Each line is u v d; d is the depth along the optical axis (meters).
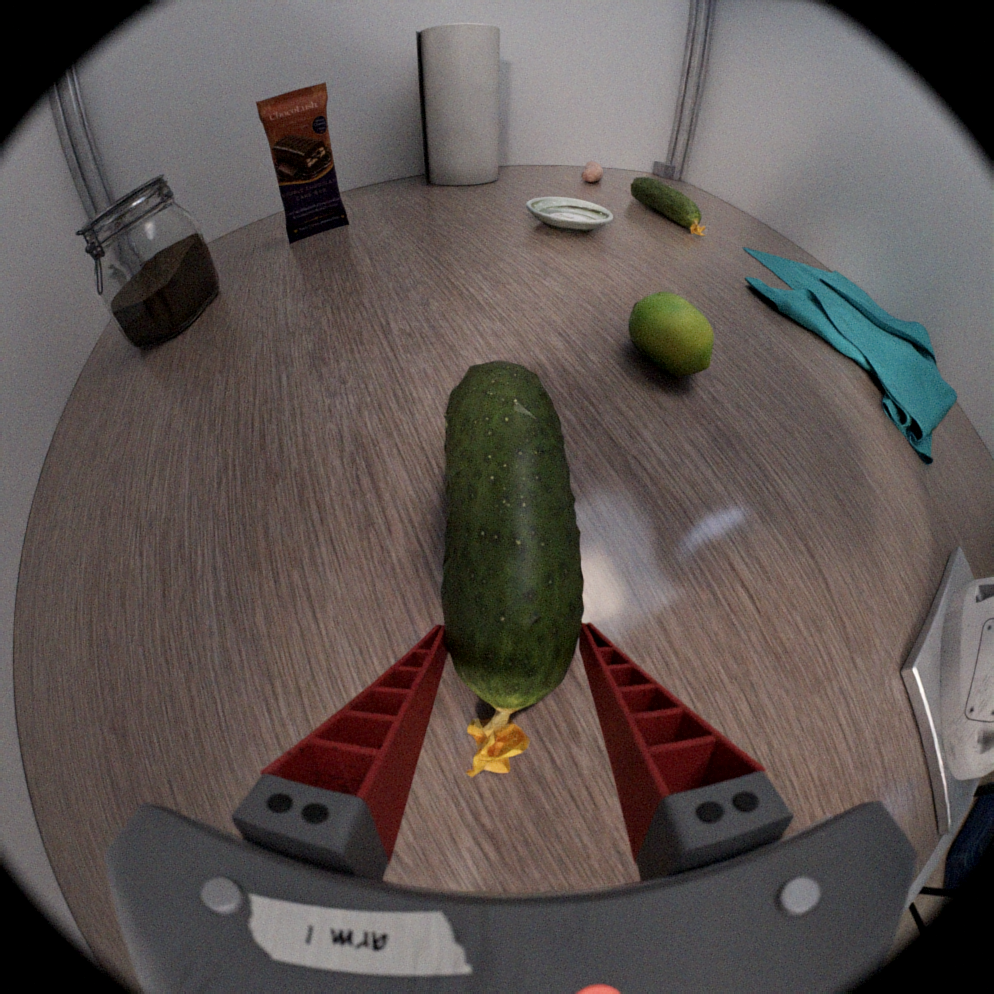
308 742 0.061
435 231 0.337
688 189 0.563
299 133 0.236
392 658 0.140
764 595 0.150
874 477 0.187
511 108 0.430
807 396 0.223
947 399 0.210
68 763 0.086
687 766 0.058
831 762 0.104
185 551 0.159
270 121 0.208
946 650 0.102
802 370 0.239
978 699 0.061
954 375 0.264
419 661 0.111
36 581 0.139
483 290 0.266
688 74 0.363
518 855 0.101
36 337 0.173
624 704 0.076
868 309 0.351
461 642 0.111
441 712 0.130
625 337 0.239
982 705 0.057
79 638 0.127
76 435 0.210
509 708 0.110
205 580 0.152
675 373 0.207
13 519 0.144
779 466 0.188
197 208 0.362
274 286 0.292
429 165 0.432
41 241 0.138
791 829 0.091
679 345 0.188
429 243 0.319
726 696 0.129
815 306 0.305
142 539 0.162
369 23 0.212
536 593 0.108
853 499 0.177
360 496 0.176
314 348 0.234
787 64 0.184
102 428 0.210
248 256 0.349
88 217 0.221
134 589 0.147
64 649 0.121
